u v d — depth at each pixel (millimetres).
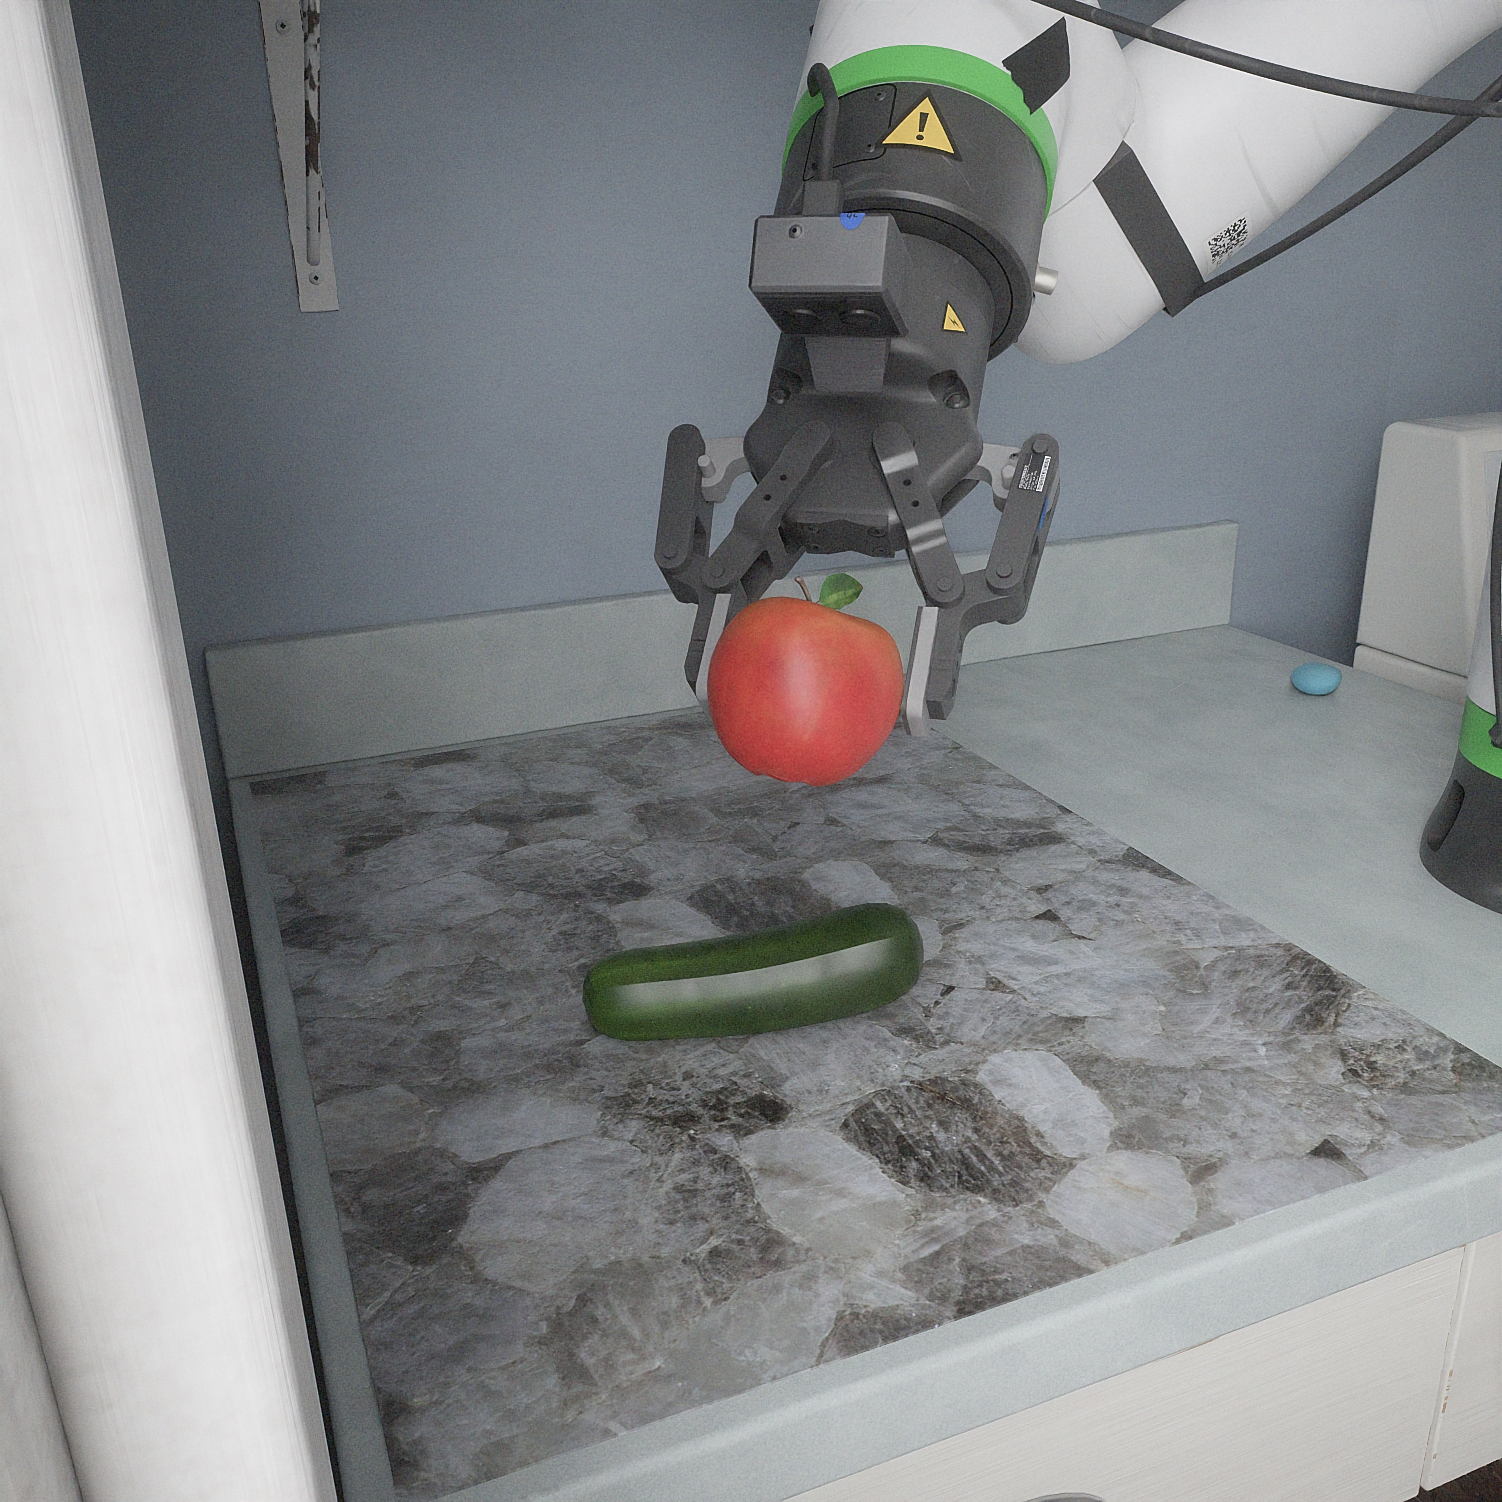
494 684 981
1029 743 954
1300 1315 511
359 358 896
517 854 803
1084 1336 458
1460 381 1258
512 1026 627
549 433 958
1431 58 590
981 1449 466
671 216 943
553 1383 430
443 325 909
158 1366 117
